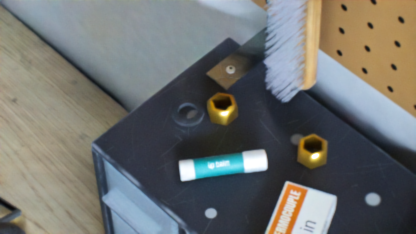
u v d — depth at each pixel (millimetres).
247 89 953
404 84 848
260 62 969
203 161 891
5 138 1313
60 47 1390
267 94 949
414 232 857
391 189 883
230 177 898
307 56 887
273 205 880
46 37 1407
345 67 896
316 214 853
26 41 1405
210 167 889
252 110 939
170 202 887
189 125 931
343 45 881
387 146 958
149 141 925
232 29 1046
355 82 940
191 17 1093
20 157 1294
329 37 889
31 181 1273
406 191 881
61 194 1259
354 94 952
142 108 947
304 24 861
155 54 1199
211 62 974
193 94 953
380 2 814
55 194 1260
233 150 915
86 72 1372
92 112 1330
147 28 1179
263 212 876
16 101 1346
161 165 909
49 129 1317
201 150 916
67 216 1241
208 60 976
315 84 990
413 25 800
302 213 854
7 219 708
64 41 1370
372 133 964
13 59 1388
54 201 1254
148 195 894
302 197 863
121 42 1247
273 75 961
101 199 985
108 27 1251
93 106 1335
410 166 948
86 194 1258
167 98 952
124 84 1305
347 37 871
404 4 794
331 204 858
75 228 1230
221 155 896
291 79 889
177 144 922
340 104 977
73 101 1342
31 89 1357
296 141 917
